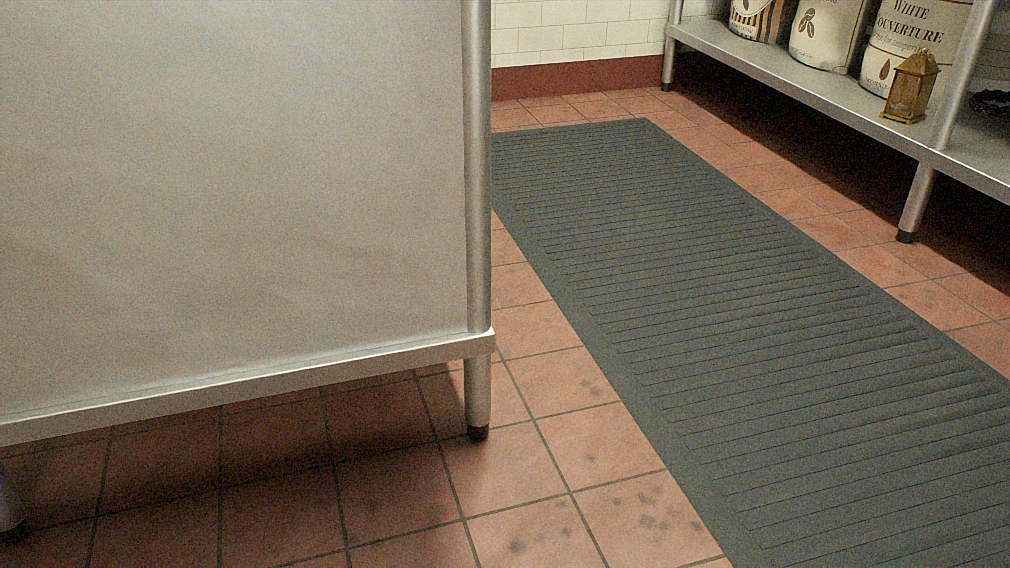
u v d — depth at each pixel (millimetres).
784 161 2022
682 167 1965
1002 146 1539
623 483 1036
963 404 1182
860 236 1663
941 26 1645
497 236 1639
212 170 781
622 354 1277
